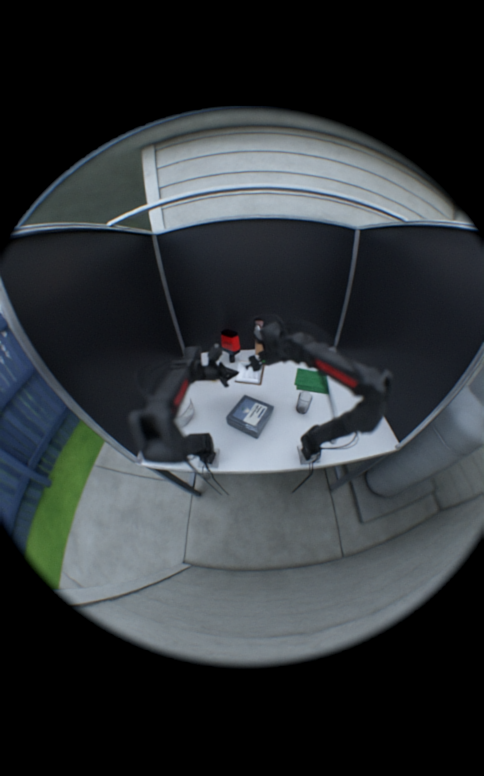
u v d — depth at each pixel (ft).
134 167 1.229
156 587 1.147
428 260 0.918
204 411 2.613
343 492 3.624
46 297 0.682
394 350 1.909
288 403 2.631
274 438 2.172
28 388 3.201
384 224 1.279
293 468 1.830
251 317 3.418
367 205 0.963
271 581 1.798
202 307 3.233
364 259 2.085
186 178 1.514
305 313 3.311
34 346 0.659
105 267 1.294
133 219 4.085
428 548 0.937
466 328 0.716
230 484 4.162
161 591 1.080
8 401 2.260
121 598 0.622
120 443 1.702
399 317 1.692
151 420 0.852
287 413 2.479
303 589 1.316
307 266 2.600
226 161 1.325
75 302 1.015
